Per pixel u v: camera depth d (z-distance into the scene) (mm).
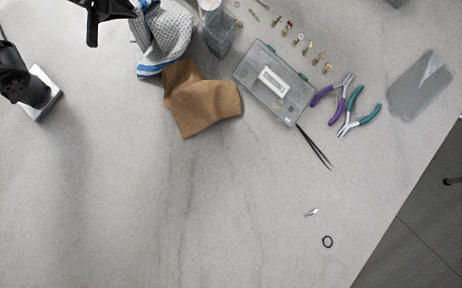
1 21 679
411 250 1354
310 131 649
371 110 656
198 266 614
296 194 633
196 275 612
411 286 1335
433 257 1350
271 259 616
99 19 490
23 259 615
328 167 634
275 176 637
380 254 1351
